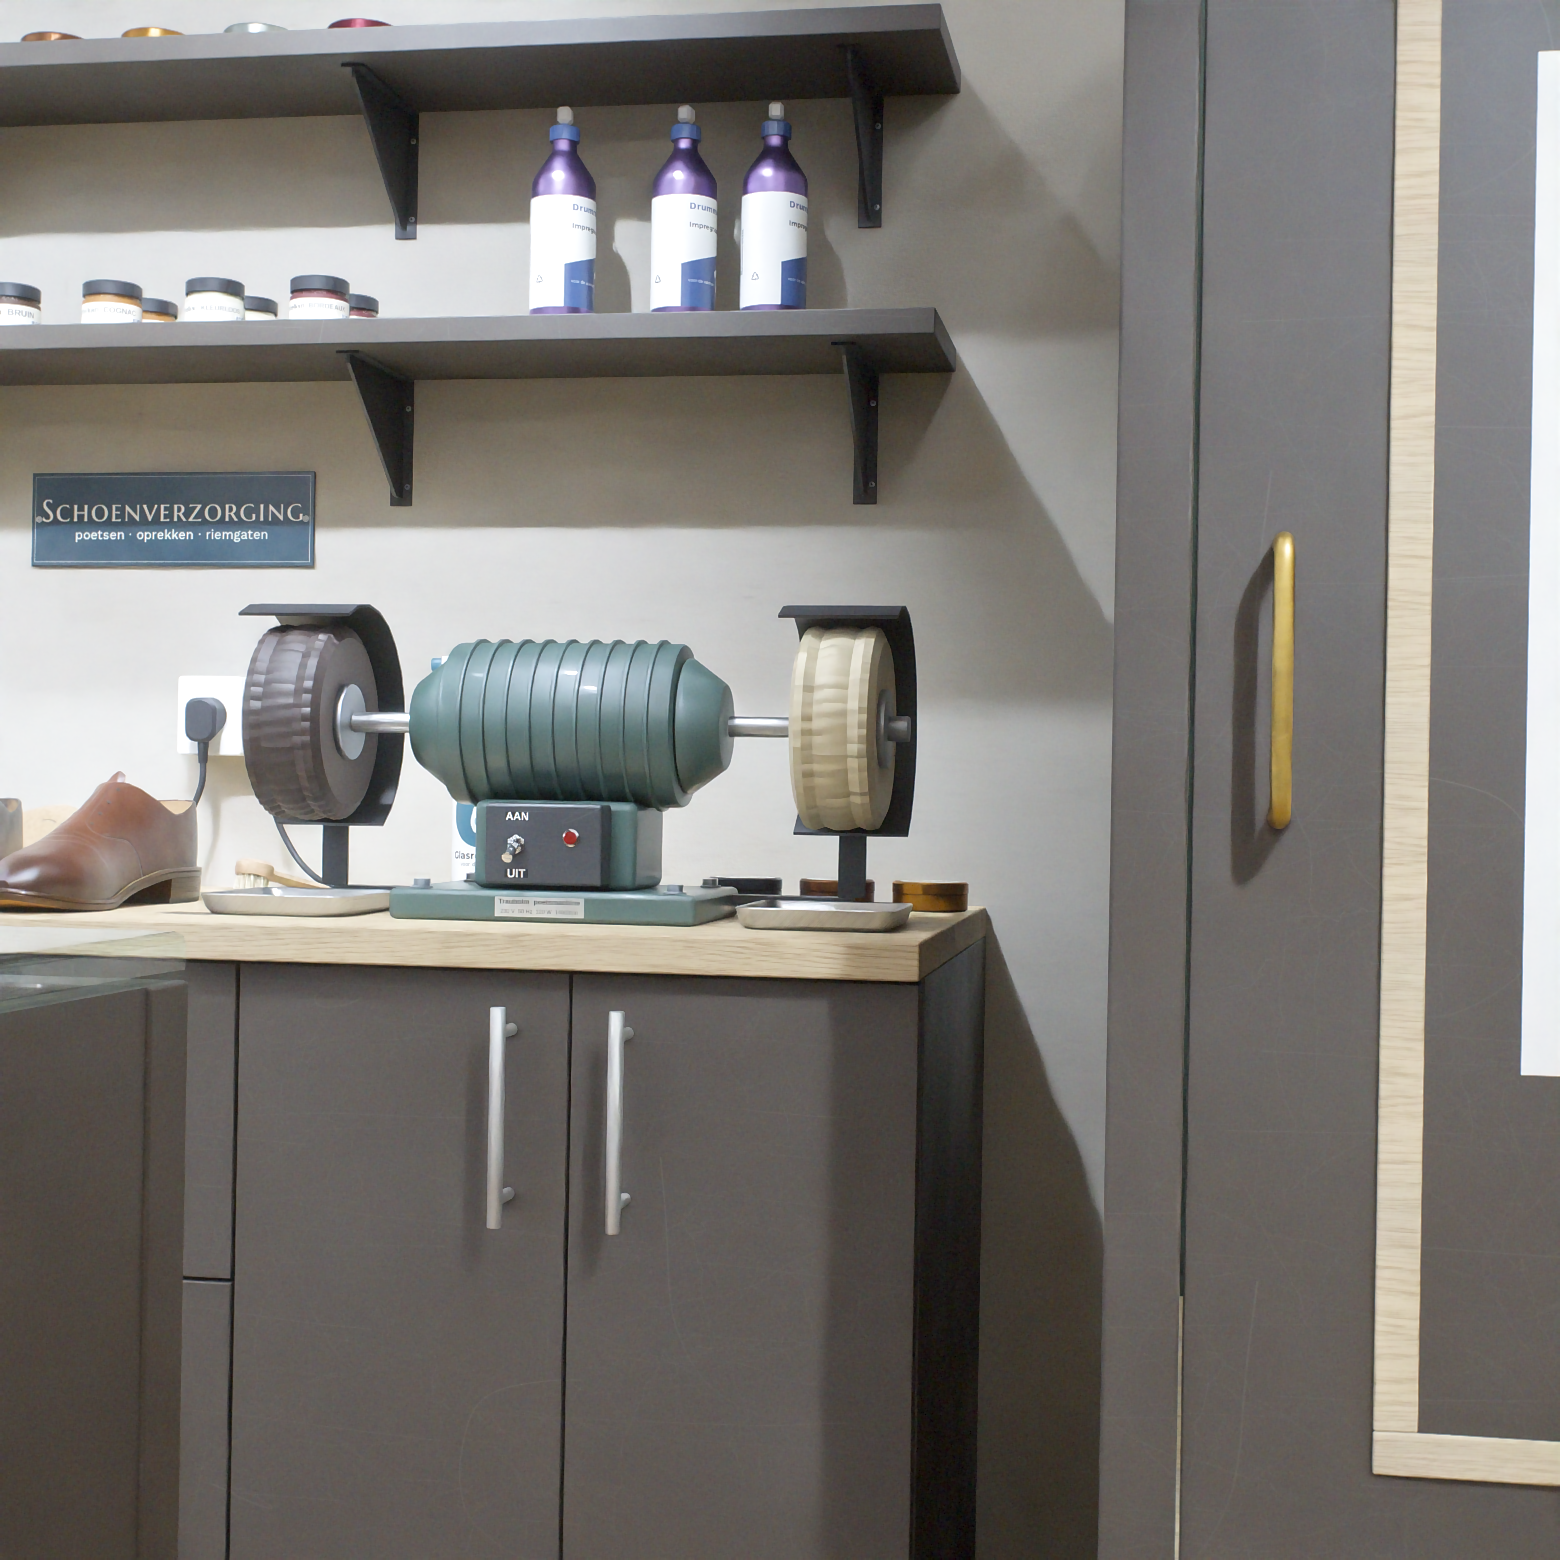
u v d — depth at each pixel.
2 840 2.101
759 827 2.372
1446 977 1.350
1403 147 1.351
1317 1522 1.361
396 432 2.414
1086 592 2.315
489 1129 1.774
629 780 1.932
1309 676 1.364
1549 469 1.340
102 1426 0.438
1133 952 1.372
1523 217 1.344
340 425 2.451
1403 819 1.350
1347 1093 1.359
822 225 2.363
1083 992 2.314
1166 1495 1.367
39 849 1.945
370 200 2.447
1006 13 2.332
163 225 2.487
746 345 2.215
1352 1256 1.358
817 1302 1.773
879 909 1.983
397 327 2.232
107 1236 0.438
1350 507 1.360
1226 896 1.372
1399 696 1.350
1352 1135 1.358
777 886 2.234
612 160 2.402
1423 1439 1.346
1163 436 1.370
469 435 2.427
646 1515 1.795
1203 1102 1.373
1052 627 2.321
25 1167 0.407
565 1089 1.808
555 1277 1.808
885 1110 1.764
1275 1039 1.366
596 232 2.404
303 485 2.452
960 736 2.336
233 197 2.473
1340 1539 1.359
